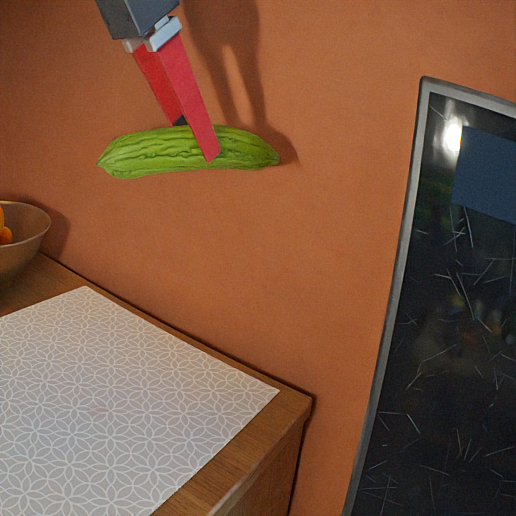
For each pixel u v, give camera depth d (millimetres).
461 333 291
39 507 349
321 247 584
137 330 669
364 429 337
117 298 750
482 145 268
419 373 310
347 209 561
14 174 908
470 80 464
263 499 538
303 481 645
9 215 795
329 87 549
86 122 765
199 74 637
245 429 520
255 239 629
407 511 326
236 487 438
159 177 697
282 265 614
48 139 828
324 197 573
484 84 457
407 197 300
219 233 656
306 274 599
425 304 302
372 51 516
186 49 643
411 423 317
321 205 576
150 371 584
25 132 869
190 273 691
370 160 538
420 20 482
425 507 318
